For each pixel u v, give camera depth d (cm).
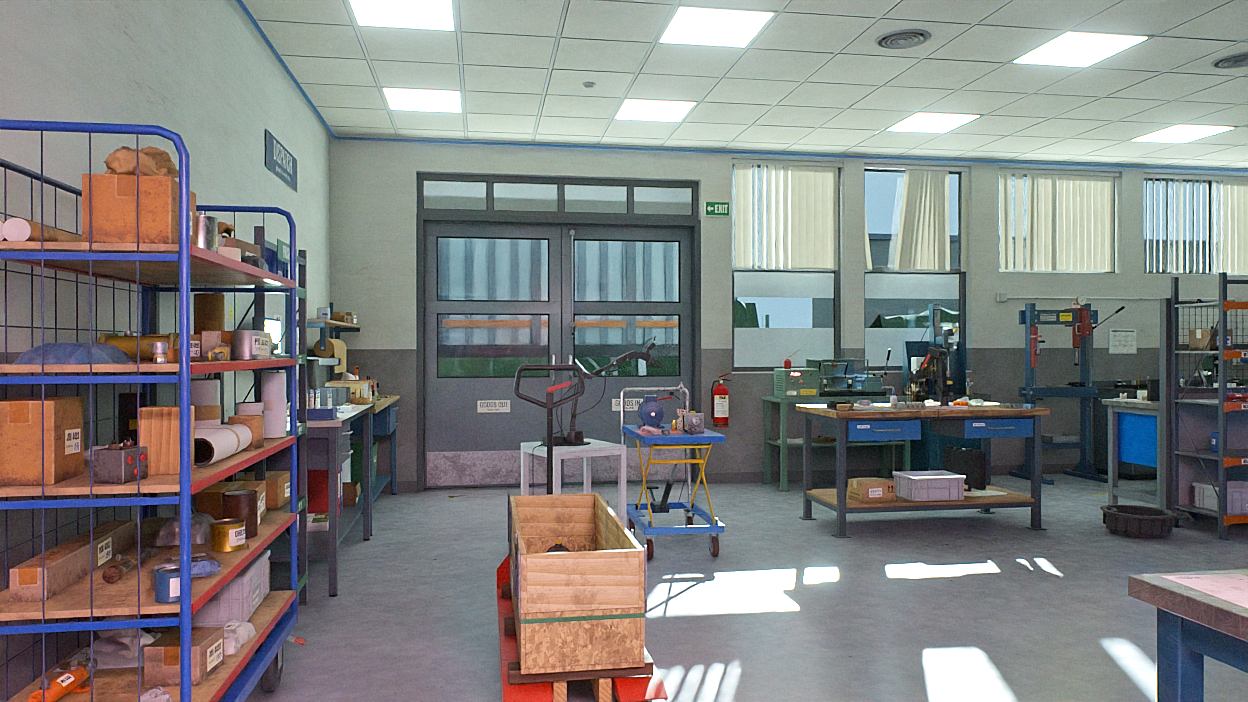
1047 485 803.1
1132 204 891.7
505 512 676.1
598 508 393.0
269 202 546.1
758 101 662.2
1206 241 915.0
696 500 727.7
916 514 665.1
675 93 641.2
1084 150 829.6
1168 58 565.1
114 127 208.4
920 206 858.2
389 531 606.9
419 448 774.6
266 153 534.5
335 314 727.2
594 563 289.8
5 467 210.8
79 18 288.3
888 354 811.0
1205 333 598.1
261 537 289.7
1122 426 673.3
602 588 290.3
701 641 378.7
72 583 232.1
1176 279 614.4
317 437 446.0
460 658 358.5
